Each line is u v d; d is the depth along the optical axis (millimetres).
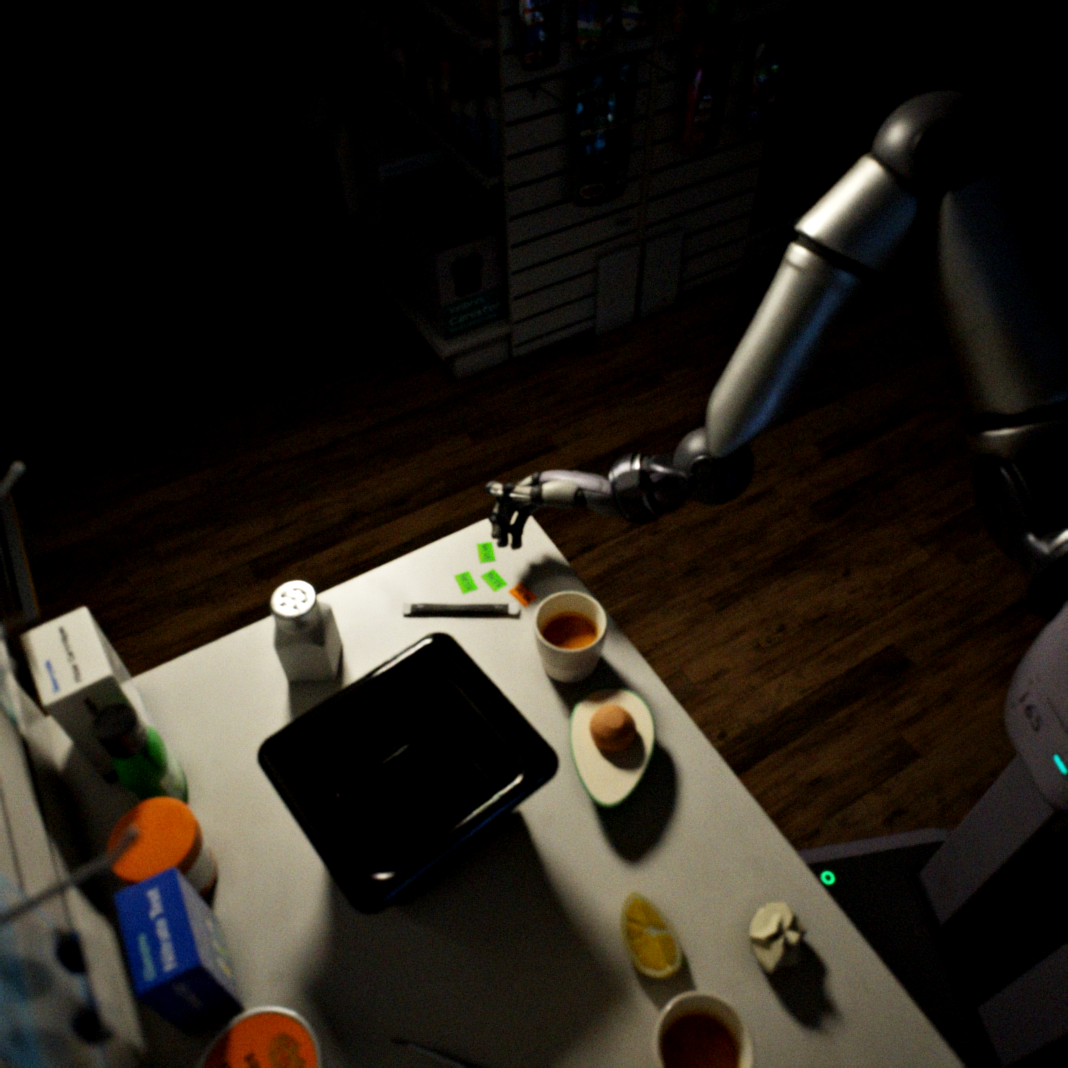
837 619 1958
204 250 2877
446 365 2499
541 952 682
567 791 764
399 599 893
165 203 3067
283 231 2946
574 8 1913
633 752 754
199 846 673
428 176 2417
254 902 707
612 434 2330
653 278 2555
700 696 1839
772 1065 634
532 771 669
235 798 762
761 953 660
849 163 3209
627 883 715
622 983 668
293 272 2798
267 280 2771
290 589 783
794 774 1729
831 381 2459
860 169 695
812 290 717
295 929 694
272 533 2121
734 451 773
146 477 2240
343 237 2725
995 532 750
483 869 723
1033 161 2929
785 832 1657
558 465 2260
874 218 686
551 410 2389
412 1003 660
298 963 678
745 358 755
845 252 698
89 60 3785
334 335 2597
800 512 2156
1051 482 695
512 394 2431
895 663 1886
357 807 753
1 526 1853
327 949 685
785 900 706
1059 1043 1060
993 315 682
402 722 767
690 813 752
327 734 715
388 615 881
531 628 871
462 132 2230
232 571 2050
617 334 2594
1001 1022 1170
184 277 2783
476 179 2172
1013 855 1092
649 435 2327
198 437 2330
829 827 1662
